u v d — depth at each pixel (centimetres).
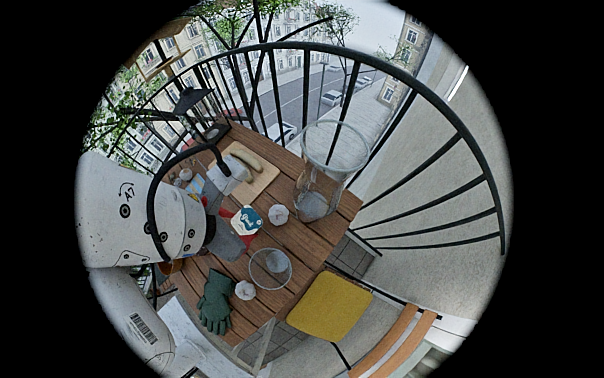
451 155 43.8
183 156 6.3
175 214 7.2
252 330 22.3
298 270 28.1
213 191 11.9
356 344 34.4
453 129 40.3
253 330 22.3
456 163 37.4
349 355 29.7
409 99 12.2
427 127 96.4
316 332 38.5
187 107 22.9
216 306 22.5
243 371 14.5
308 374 28.4
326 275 48.3
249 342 67.1
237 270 28.1
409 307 23.3
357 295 43.8
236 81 35.7
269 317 23.9
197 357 12.2
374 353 17.9
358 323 48.4
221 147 41.1
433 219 48.6
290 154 38.4
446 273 22.0
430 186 64.5
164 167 5.2
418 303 26.4
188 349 12.9
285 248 31.2
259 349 30.6
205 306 22.2
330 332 37.9
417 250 49.9
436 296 20.0
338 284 46.5
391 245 79.7
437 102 7.5
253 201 33.6
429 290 25.7
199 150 7.4
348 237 98.1
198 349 15.8
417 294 30.6
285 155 38.4
